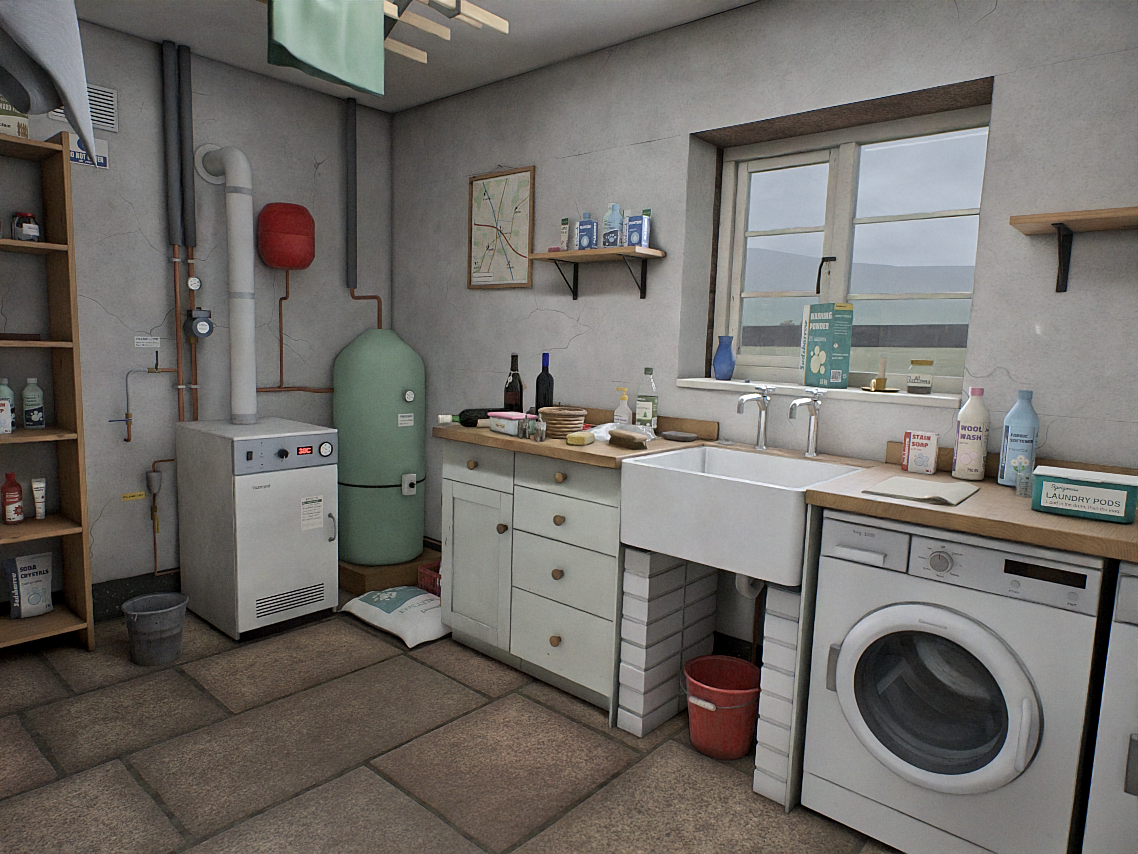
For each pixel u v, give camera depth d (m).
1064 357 1.979
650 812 1.958
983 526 1.577
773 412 2.560
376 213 3.892
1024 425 1.917
